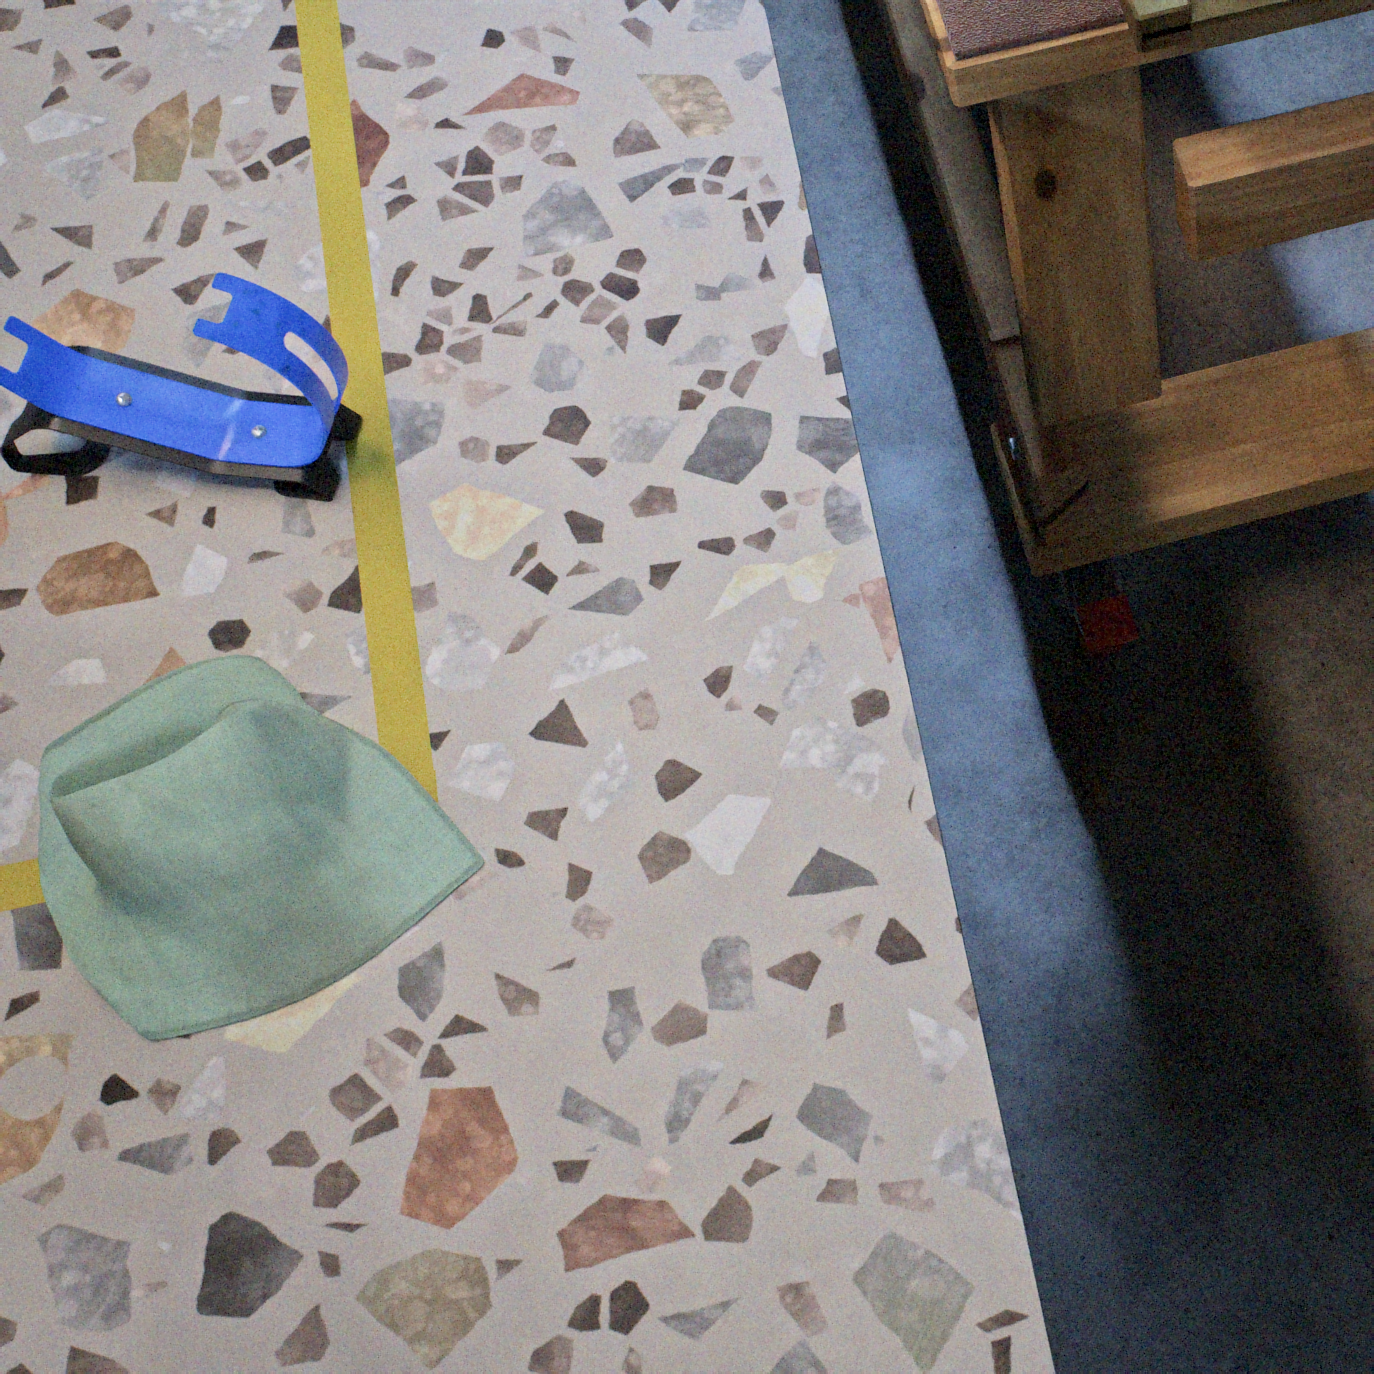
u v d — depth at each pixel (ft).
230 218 4.464
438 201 4.466
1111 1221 5.849
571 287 4.354
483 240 4.416
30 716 3.952
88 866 3.696
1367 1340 5.685
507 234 4.421
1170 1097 5.998
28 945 3.748
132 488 4.170
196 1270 3.483
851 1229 3.477
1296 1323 5.711
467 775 3.868
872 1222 3.481
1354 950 6.174
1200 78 7.665
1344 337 6.432
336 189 4.489
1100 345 5.758
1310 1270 5.772
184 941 3.701
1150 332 5.769
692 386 4.234
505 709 3.925
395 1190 3.531
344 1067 3.629
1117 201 5.363
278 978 3.688
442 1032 3.651
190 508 4.145
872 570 4.031
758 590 4.020
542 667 3.962
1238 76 7.664
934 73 6.564
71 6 4.750
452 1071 3.619
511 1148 3.556
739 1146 3.545
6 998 3.705
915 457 6.983
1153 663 6.614
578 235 4.413
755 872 3.764
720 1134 3.555
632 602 4.018
